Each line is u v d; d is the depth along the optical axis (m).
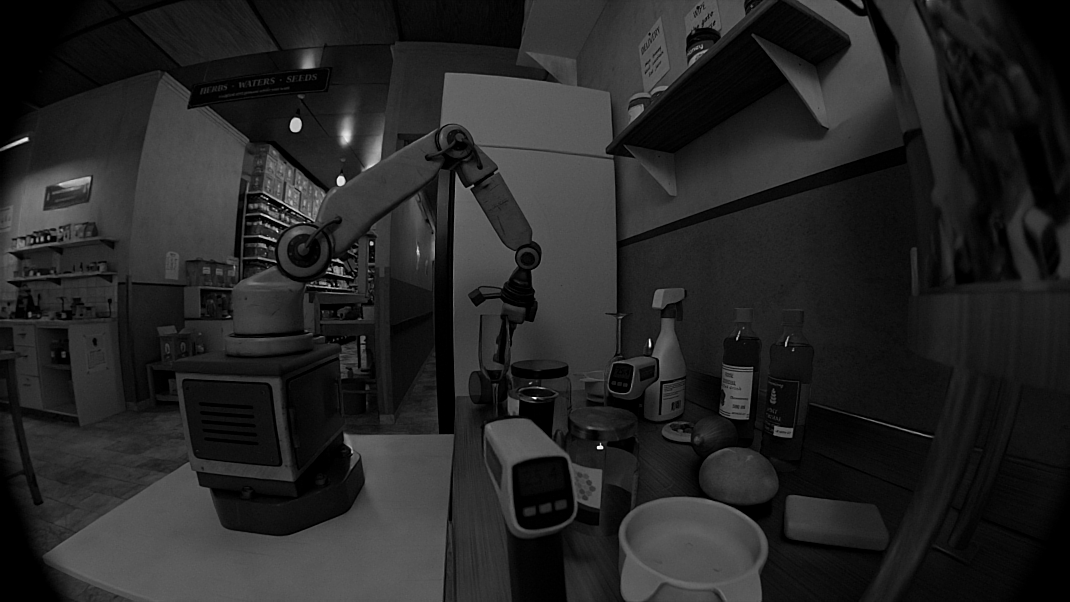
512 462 0.193
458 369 1.045
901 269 0.331
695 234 0.787
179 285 2.754
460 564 0.271
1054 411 0.139
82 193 1.783
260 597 0.216
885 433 0.334
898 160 0.315
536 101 1.074
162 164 2.295
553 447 0.211
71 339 1.459
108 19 1.112
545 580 0.192
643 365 0.510
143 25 1.365
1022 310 0.060
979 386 0.091
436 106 2.670
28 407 1.255
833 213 0.431
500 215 0.608
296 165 5.464
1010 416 0.144
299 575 0.260
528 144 1.073
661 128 0.714
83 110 1.687
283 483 0.328
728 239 0.677
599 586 0.245
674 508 0.286
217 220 3.378
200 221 3.046
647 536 0.275
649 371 0.524
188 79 2.223
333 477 0.398
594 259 1.135
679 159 0.828
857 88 0.351
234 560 0.251
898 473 0.306
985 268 0.081
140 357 2.162
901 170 0.314
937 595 0.138
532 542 0.192
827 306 0.452
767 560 0.247
